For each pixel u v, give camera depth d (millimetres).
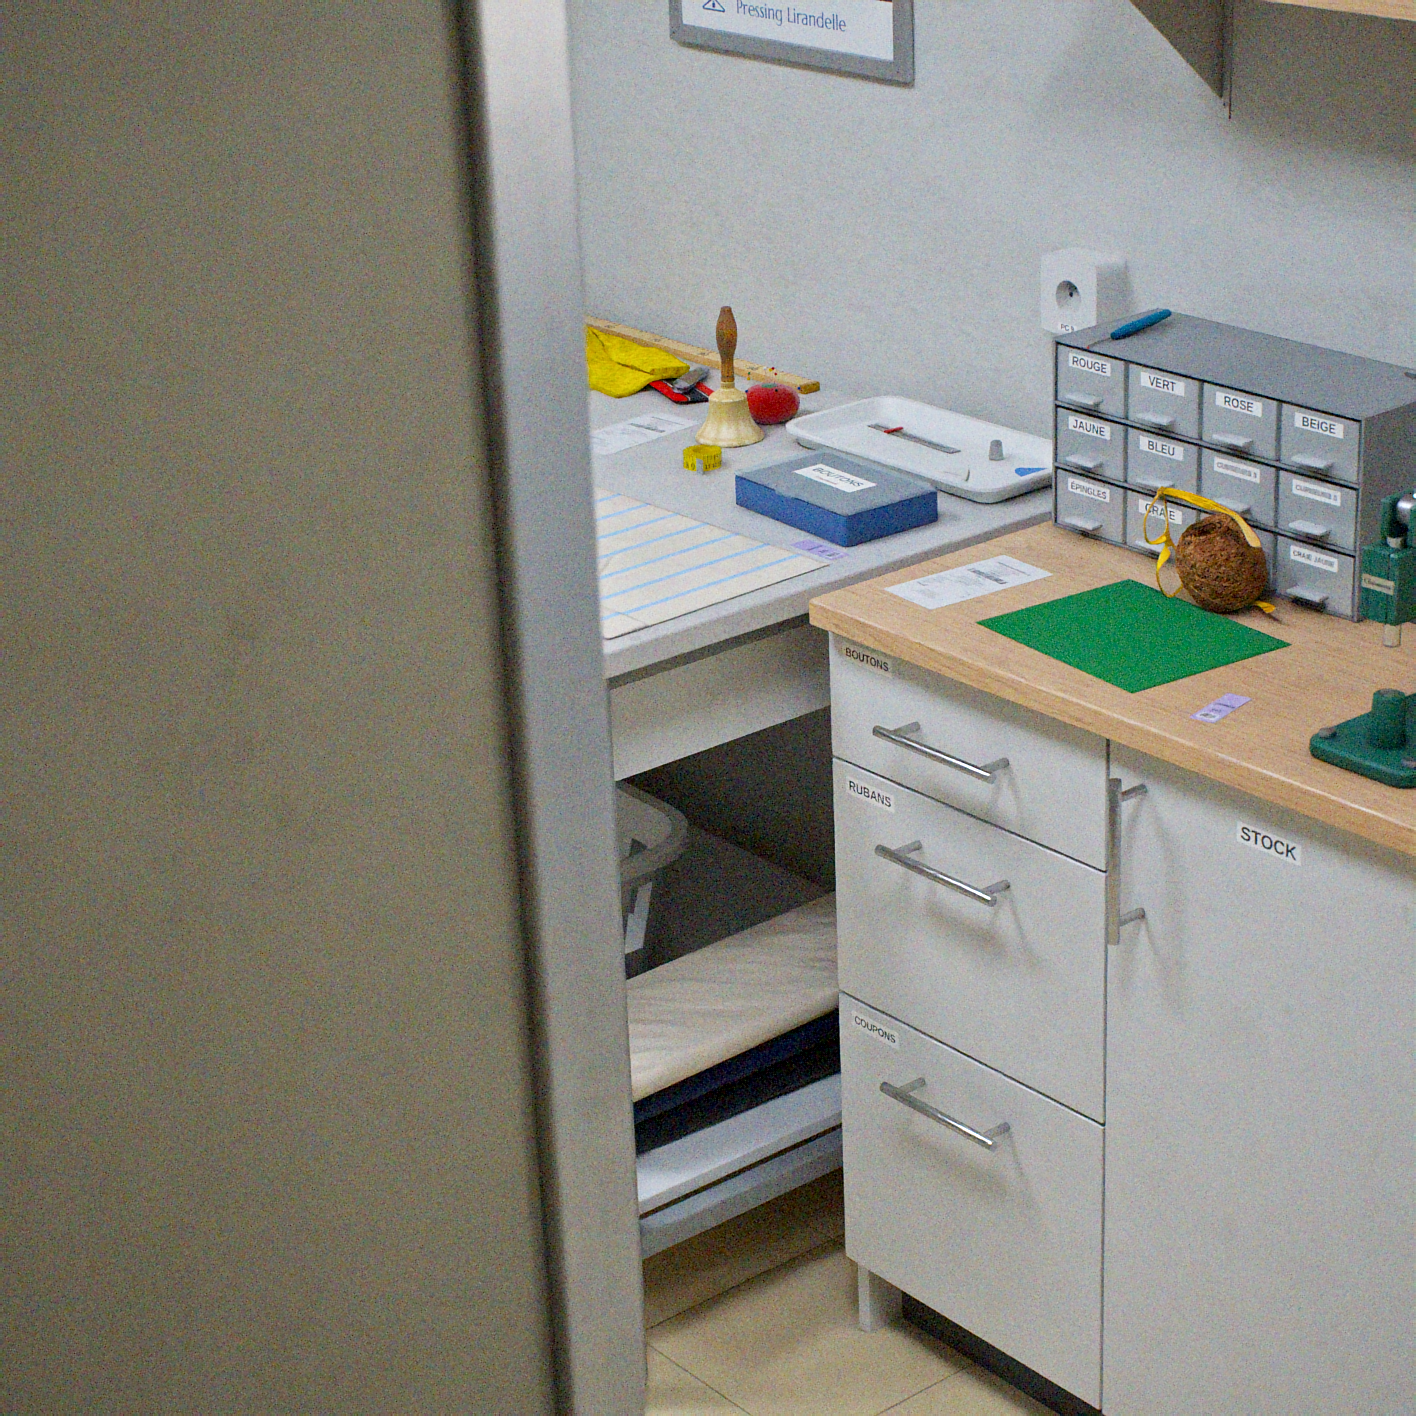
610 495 3473
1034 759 2969
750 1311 3550
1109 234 3406
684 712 3209
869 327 3770
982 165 3535
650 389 3863
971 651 2986
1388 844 2600
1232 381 3061
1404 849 2587
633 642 3047
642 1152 3462
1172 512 3169
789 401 3688
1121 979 2956
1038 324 3534
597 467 3576
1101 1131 3042
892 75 3594
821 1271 3622
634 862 3703
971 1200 3242
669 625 3087
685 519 3384
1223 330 3234
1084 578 3162
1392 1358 2803
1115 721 2826
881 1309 3498
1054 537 3283
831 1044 3587
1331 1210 2814
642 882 3754
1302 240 3189
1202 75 3191
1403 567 2611
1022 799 2999
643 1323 3363
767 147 3830
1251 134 3204
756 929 3692
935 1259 3322
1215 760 2737
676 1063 3406
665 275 4068
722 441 3625
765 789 4207
